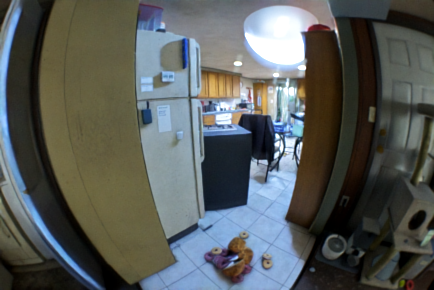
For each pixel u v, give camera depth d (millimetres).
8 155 175
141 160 663
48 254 462
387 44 404
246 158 1504
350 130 750
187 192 1147
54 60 292
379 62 500
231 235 1235
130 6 436
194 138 1105
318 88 912
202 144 1189
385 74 519
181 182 1090
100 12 355
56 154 374
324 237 963
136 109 607
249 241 1141
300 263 794
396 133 538
